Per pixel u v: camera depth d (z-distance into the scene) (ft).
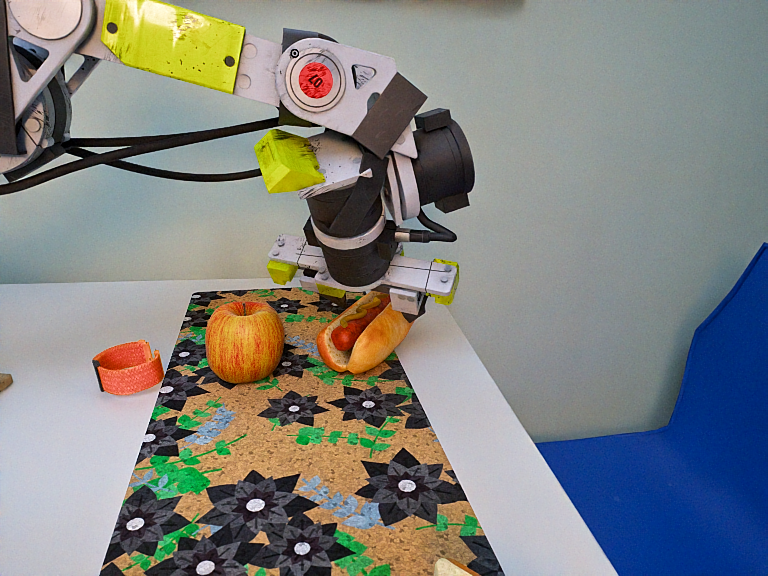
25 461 1.201
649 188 2.568
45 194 2.224
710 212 2.657
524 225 2.553
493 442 1.315
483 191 2.468
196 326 1.875
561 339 2.808
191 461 1.201
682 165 2.548
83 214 2.274
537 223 2.558
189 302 2.116
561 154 2.452
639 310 2.807
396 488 1.137
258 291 2.208
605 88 2.370
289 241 1.575
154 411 1.381
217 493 1.108
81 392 1.481
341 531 1.021
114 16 0.970
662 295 2.793
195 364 1.621
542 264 2.639
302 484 1.141
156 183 2.269
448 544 0.997
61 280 2.361
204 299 2.113
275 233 2.413
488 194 2.476
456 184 1.267
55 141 1.116
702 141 2.517
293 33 1.062
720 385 2.436
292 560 0.954
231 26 1.019
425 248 2.530
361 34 2.166
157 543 0.980
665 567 2.087
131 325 1.902
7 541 0.985
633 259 2.695
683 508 2.350
